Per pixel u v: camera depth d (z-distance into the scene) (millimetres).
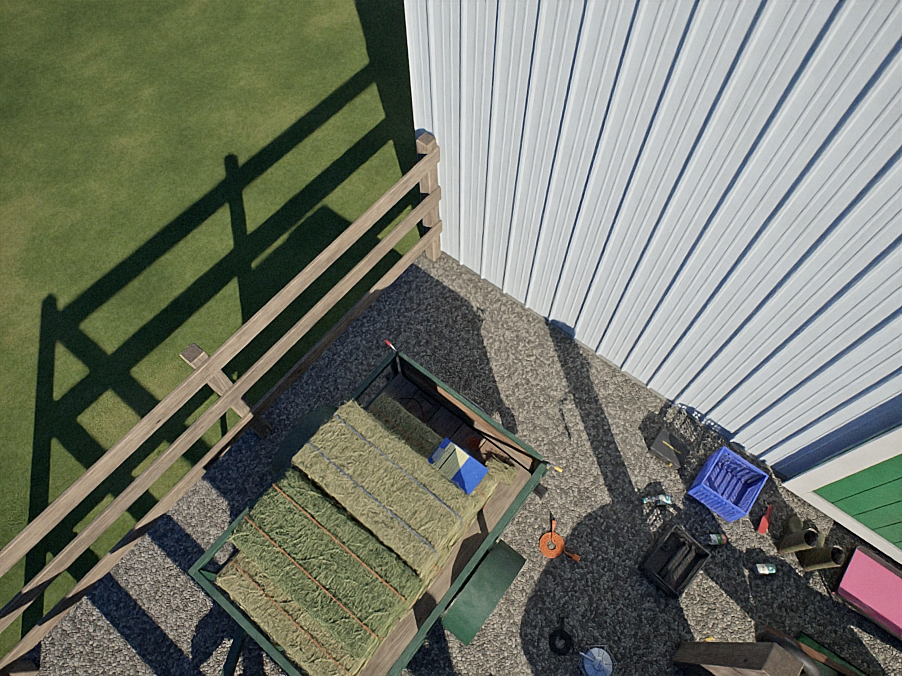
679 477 4280
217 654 3773
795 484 4108
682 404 4482
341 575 2893
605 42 2675
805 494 4119
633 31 2528
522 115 3349
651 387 4593
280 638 3090
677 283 3510
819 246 2705
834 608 3890
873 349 2956
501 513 3719
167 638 3814
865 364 3058
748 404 3949
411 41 3493
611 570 3996
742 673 2888
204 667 3740
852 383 3208
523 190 3838
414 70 3665
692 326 3705
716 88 2495
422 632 3140
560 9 2701
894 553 3945
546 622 3854
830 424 3568
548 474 4291
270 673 3725
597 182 3352
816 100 2272
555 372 4654
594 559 4028
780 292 3049
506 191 3958
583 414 4497
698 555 4032
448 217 4705
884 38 1988
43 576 3176
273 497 3063
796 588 3945
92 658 3763
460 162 4027
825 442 3721
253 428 4193
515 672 3726
